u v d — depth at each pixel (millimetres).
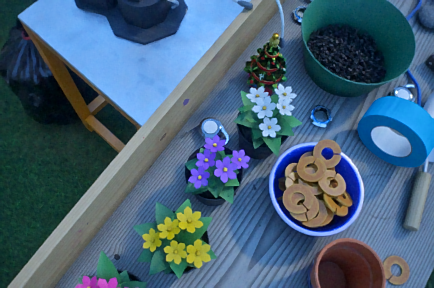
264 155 727
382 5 798
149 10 936
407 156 705
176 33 994
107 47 970
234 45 762
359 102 812
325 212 644
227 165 592
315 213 642
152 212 711
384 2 792
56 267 614
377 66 815
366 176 753
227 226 707
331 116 797
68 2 1018
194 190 623
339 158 686
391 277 681
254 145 658
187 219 569
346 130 787
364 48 834
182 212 605
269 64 723
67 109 1550
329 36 843
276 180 722
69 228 576
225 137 770
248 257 689
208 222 597
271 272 681
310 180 661
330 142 689
